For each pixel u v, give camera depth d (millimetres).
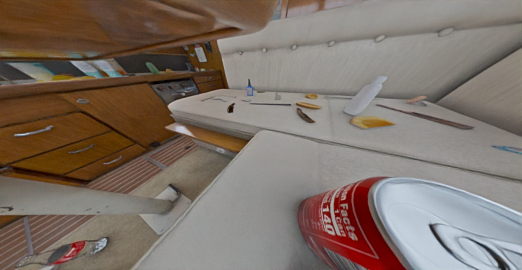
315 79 568
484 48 328
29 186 177
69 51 183
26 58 234
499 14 285
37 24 81
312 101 474
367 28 386
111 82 711
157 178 585
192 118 466
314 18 419
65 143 653
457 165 179
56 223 583
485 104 310
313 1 453
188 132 491
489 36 314
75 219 595
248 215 123
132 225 412
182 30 107
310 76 567
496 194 133
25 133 532
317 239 73
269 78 666
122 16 74
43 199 186
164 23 89
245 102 498
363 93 292
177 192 495
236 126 366
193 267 93
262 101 499
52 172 650
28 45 135
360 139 236
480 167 172
